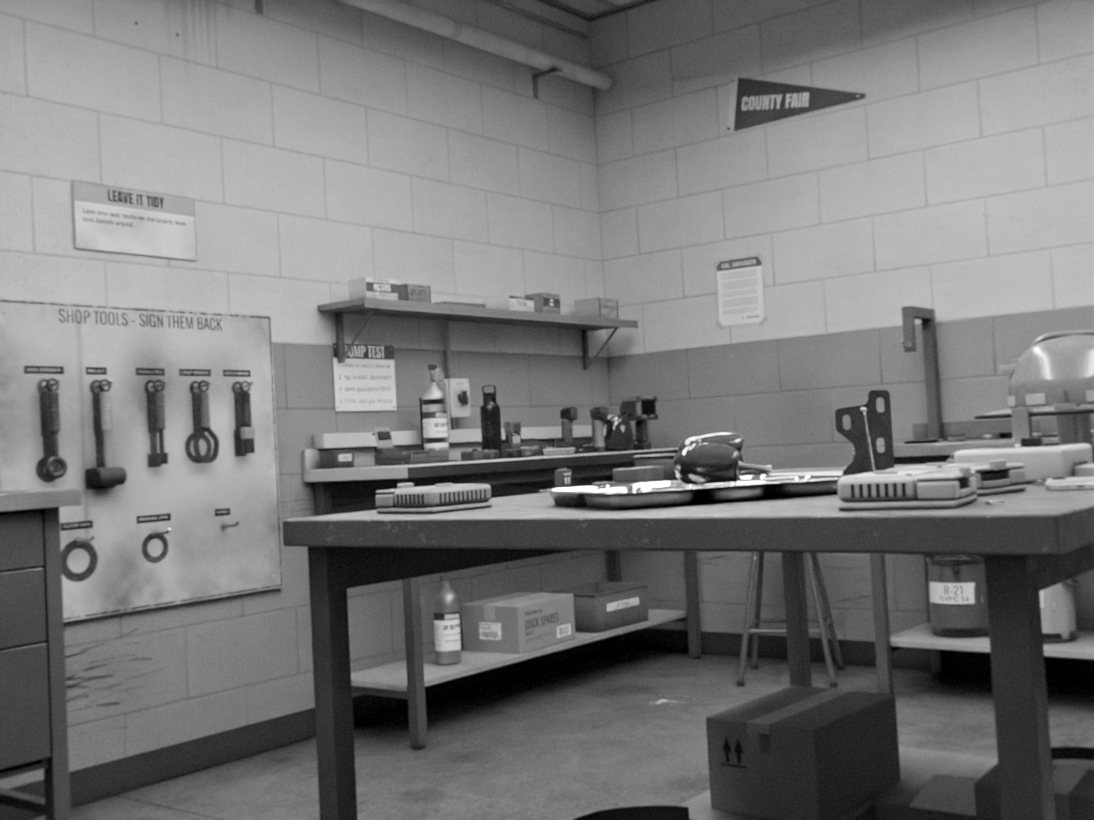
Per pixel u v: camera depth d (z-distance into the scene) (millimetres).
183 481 3799
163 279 3815
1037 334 4501
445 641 4278
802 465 5076
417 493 1777
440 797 3368
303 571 4180
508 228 5158
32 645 2793
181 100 3910
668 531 1415
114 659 3605
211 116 3997
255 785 3601
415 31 4784
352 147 4481
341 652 1828
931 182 4737
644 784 3388
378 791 3462
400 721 4349
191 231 3900
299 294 4241
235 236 4042
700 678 4837
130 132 3756
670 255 5460
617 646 5505
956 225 4679
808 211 5051
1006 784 1214
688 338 5406
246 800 3447
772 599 5166
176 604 3780
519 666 5034
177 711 3761
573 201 5535
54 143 3557
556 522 1514
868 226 4894
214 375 3914
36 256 3493
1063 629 4096
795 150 5085
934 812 1834
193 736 3801
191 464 3826
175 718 3754
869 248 4892
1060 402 2314
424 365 4708
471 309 4575
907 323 4530
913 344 4516
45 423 3457
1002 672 1215
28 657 2782
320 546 1782
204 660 3848
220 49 4042
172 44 3897
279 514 4084
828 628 5012
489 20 5146
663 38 5474
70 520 3498
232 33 4085
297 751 3989
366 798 3399
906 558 4809
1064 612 4099
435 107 4847
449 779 3547
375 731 4214
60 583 2863
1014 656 1207
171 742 3739
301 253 4259
